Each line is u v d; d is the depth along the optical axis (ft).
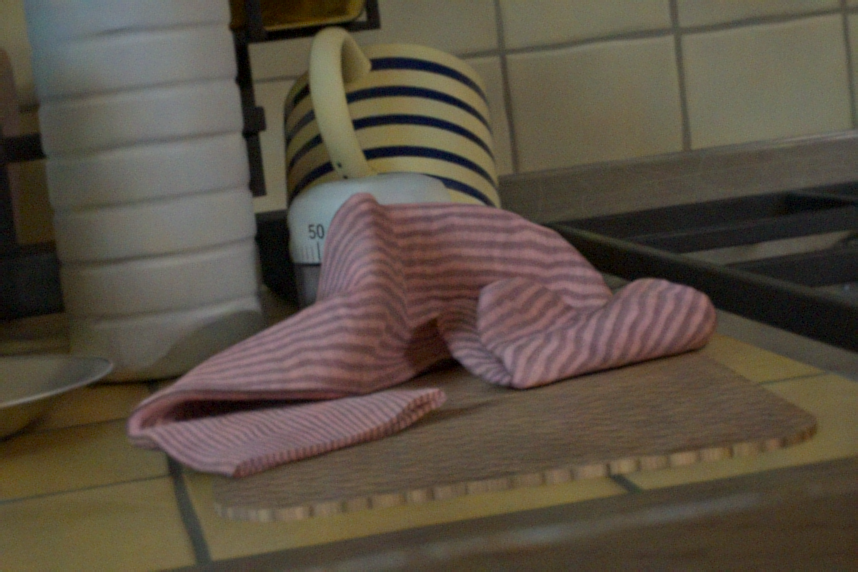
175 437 1.648
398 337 2.016
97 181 2.168
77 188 2.183
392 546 1.314
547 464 1.484
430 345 2.062
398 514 1.419
